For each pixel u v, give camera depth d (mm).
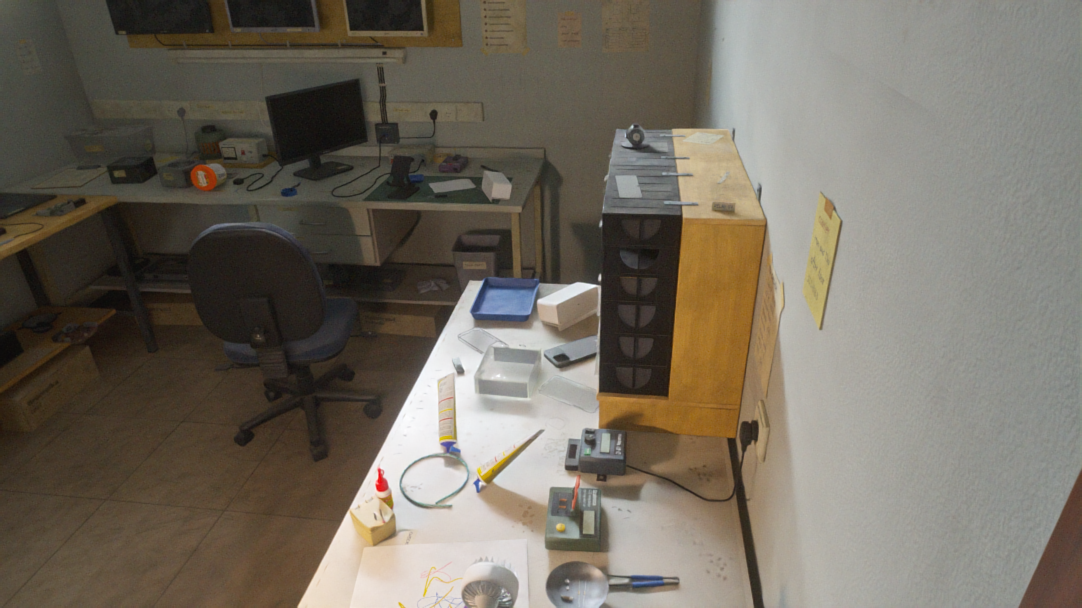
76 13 3363
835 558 768
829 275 832
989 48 478
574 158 3362
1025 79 431
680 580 1163
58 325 3071
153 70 3447
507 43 3150
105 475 2535
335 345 2473
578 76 3177
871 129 714
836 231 812
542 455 1454
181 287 3483
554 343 1860
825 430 829
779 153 1174
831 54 878
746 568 1182
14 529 2306
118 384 3069
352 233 2944
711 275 1318
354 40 3222
